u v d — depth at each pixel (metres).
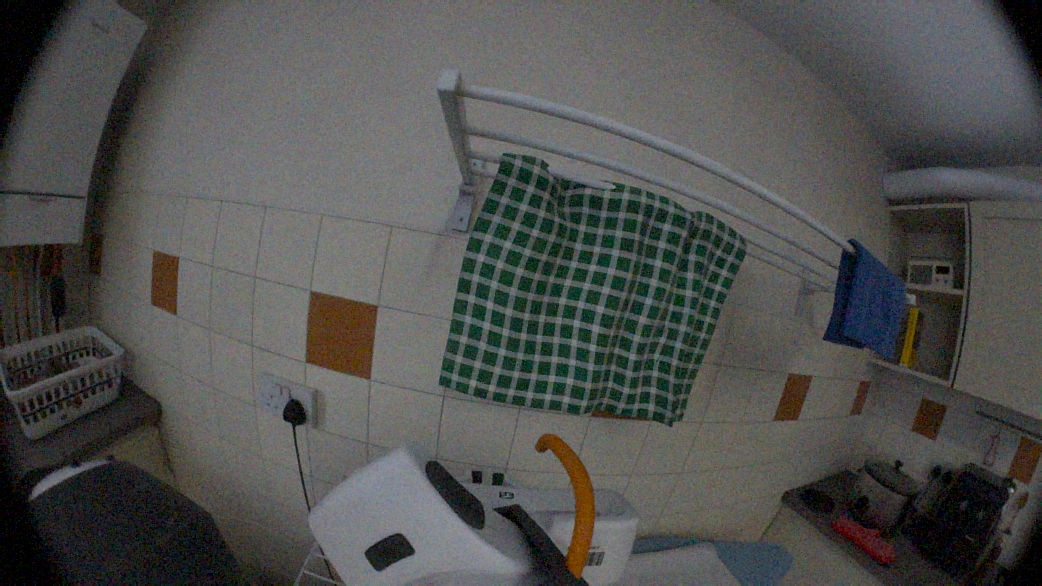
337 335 0.556
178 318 0.482
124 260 0.416
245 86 0.447
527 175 0.383
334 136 0.509
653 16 0.559
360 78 0.499
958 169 0.347
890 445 0.712
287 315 0.535
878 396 0.861
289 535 0.583
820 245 0.698
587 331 0.416
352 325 0.558
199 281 0.487
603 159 0.323
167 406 0.490
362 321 0.561
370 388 0.577
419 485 0.096
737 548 0.590
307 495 0.580
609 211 0.415
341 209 0.530
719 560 0.548
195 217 0.467
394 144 0.530
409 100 0.522
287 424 0.557
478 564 0.084
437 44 0.512
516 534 0.107
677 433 0.685
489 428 0.618
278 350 0.539
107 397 0.305
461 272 0.396
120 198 0.384
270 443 0.554
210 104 0.431
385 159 0.532
